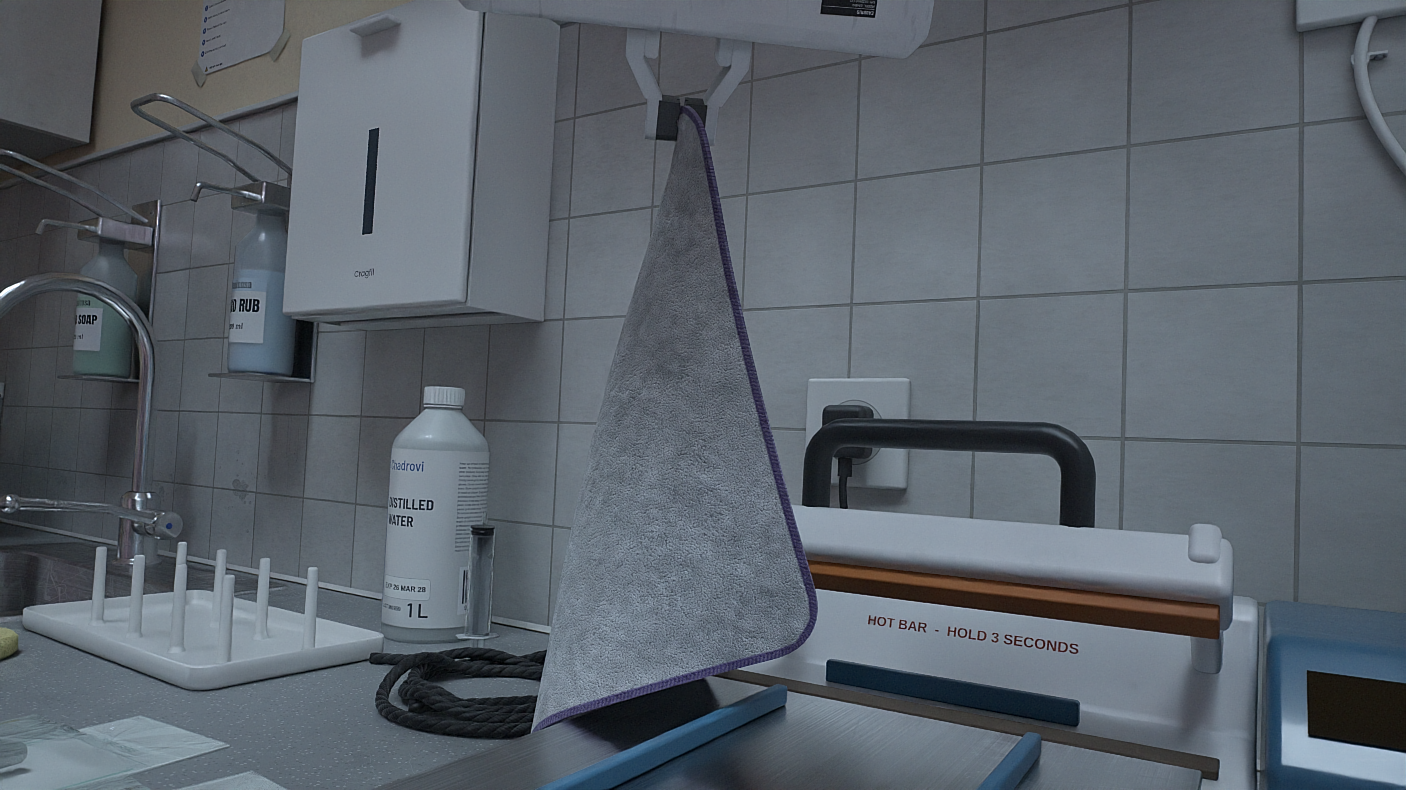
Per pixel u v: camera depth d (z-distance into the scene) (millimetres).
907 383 679
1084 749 351
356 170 891
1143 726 398
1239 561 563
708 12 370
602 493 388
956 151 679
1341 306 543
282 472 1111
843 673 449
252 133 1197
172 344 1273
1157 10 609
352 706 600
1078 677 427
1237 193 577
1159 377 595
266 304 1043
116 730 524
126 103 1416
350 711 589
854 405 678
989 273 660
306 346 1090
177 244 1283
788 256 750
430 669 666
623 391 395
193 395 1234
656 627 361
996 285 656
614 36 867
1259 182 570
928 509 673
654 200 829
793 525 353
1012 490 641
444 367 965
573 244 878
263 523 1126
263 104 1172
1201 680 402
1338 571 535
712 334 375
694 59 815
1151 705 409
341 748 519
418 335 991
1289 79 565
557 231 891
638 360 393
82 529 1384
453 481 803
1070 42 639
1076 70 635
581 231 874
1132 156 612
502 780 293
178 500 1238
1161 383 594
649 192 832
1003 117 661
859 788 300
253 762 490
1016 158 654
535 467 886
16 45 1356
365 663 715
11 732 458
